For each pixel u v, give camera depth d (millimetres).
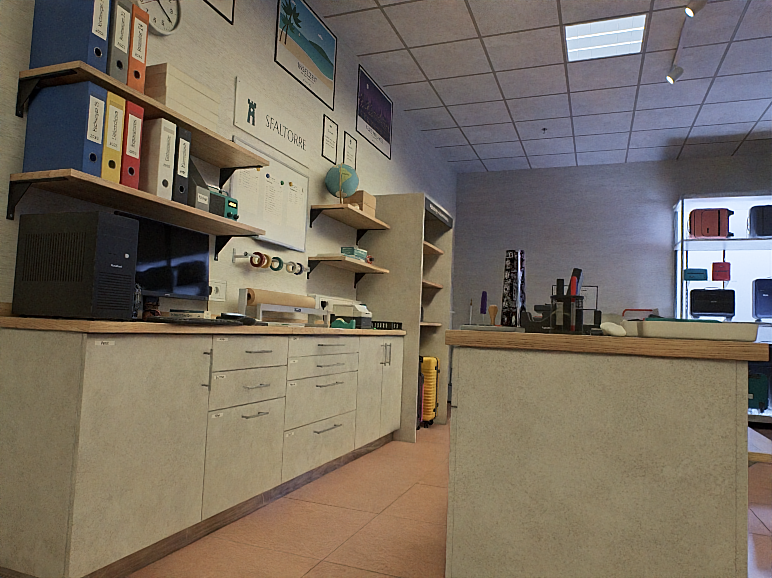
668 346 1244
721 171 6724
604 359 1299
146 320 2037
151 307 2130
